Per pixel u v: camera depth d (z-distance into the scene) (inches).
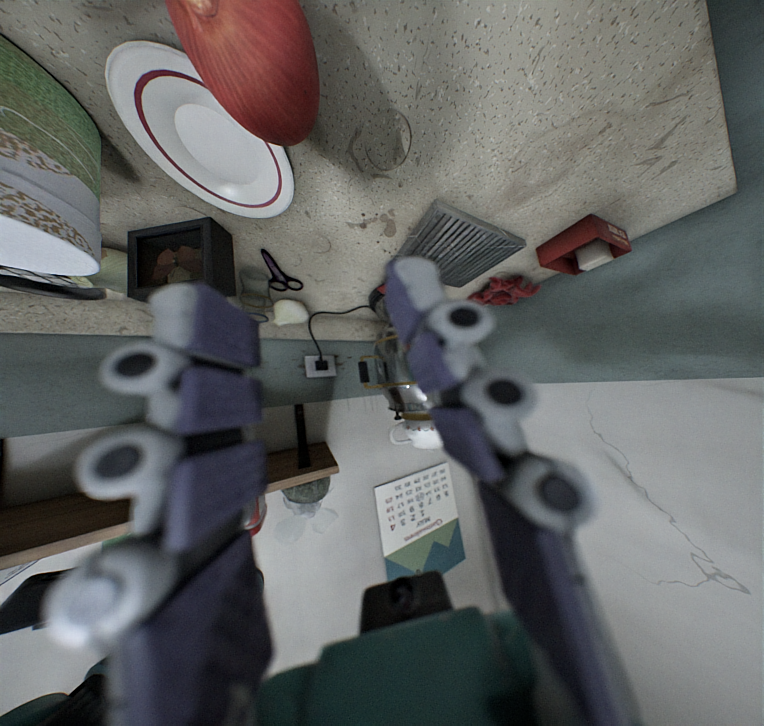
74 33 4.34
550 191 9.23
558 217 10.86
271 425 18.91
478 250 12.56
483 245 12.54
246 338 2.24
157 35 4.45
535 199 9.59
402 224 10.41
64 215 4.67
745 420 10.70
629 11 4.67
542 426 19.77
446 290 18.73
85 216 5.10
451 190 8.75
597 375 15.81
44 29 4.27
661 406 13.15
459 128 6.59
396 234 11.08
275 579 17.07
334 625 18.38
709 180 9.38
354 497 21.13
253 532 13.00
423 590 2.56
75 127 5.14
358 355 24.21
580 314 16.41
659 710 14.46
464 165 7.76
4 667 11.17
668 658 13.86
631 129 7.04
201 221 9.01
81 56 4.63
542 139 7.11
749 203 10.11
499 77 5.53
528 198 9.50
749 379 10.51
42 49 4.50
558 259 14.24
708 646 12.37
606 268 14.84
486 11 4.51
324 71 5.16
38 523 9.93
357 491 21.38
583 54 5.25
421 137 6.75
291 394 20.15
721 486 11.50
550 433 19.19
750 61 9.79
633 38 5.06
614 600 16.12
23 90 4.38
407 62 5.13
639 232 12.73
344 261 13.07
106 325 14.87
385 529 21.80
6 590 11.59
